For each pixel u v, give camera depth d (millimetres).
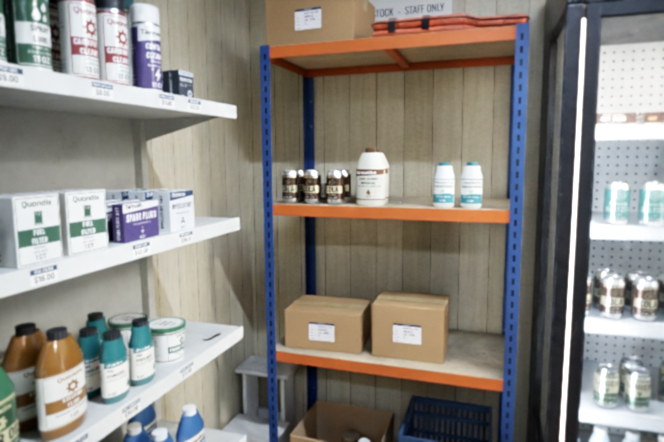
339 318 1844
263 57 1758
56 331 919
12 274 784
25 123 1184
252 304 2418
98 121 1403
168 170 1765
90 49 946
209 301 2048
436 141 2050
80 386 955
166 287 1774
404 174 2109
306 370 2371
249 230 2364
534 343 1839
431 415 2084
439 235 2091
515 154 1526
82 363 965
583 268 1285
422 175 2084
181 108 1193
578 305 1299
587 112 1240
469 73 1977
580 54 1235
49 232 871
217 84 2054
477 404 2026
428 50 1797
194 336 1443
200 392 2004
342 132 2175
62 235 923
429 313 1738
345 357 1813
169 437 1243
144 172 1551
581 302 1296
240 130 2251
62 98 997
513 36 1491
